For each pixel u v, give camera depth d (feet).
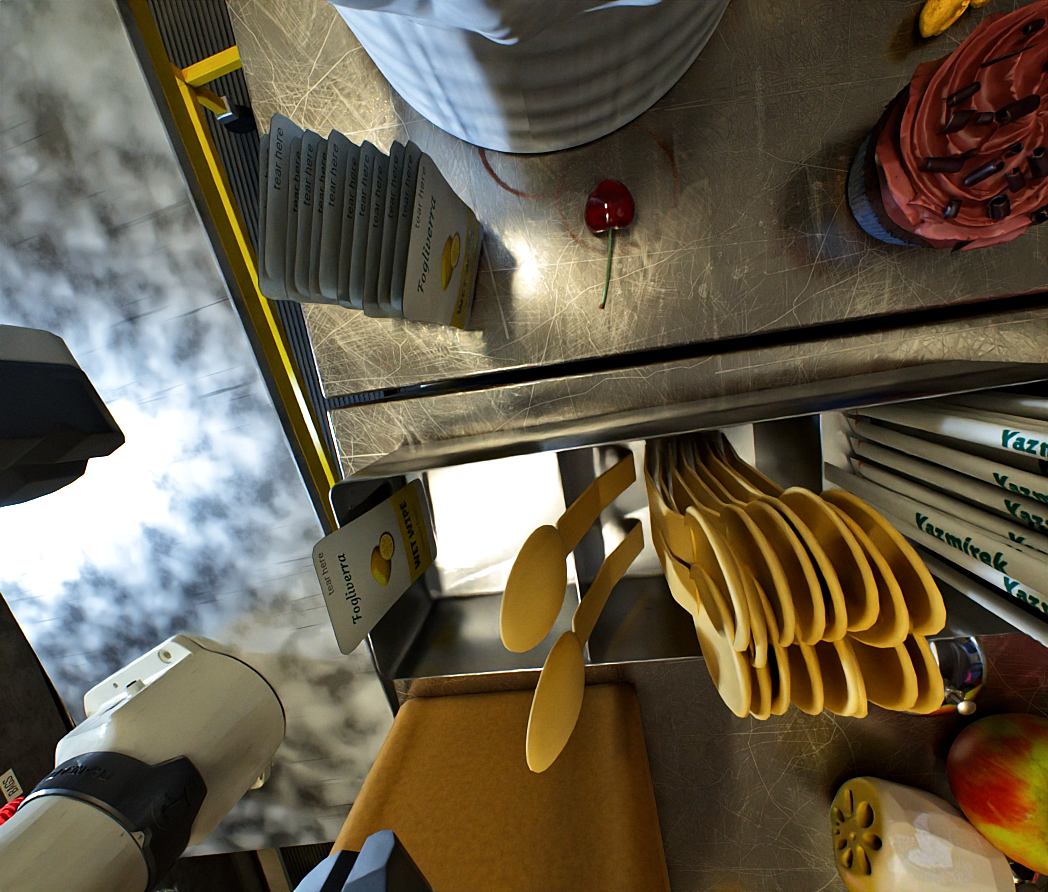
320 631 1.447
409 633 0.850
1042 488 0.453
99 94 1.133
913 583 0.360
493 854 0.688
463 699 1.016
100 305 1.266
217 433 1.321
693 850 1.075
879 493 0.592
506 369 0.855
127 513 1.422
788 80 0.700
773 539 0.439
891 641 0.339
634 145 0.744
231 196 3.095
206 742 1.316
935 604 0.317
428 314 0.603
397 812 0.784
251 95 0.790
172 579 1.463
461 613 0.901
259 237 0.518
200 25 3.428
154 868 1.120
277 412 1.292
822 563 0.343
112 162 1.169
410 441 0.909
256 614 1.459
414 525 0.857
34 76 1.140
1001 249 0.722
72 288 1.264
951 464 0.566
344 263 0.525
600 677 0.990
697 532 0.463
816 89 0.699
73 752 1.269
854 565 0.370
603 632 0.763
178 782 1.206
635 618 0.785
